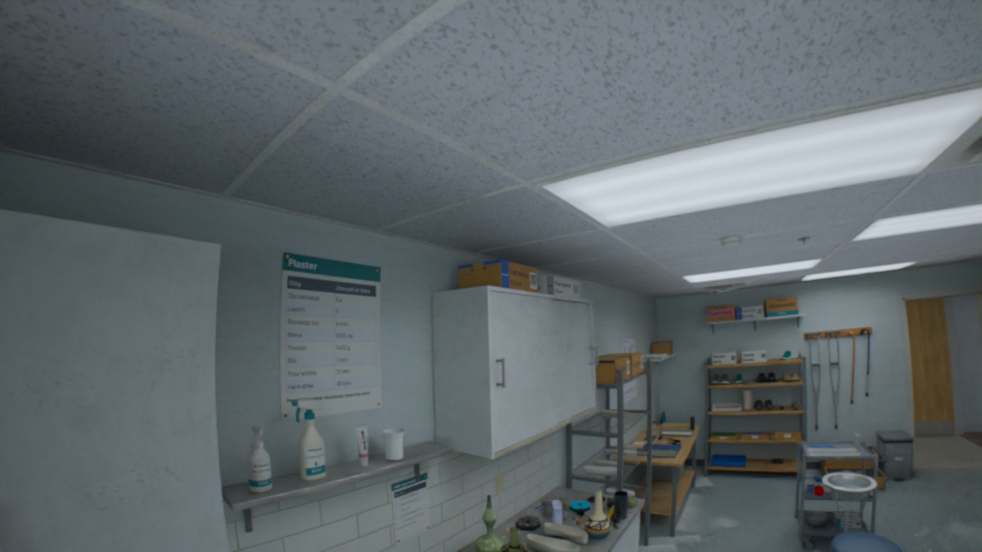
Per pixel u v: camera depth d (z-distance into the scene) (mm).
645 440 3688
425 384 1623
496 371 1515
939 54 390
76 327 486
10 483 363
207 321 694
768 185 1010
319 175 949
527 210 1315
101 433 492
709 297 4693
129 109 537
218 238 1007
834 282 3684
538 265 2364
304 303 1223
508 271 1708
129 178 796
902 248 1970
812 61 477
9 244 409
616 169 956
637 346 4208
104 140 613
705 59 519
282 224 1189
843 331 3545
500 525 1855
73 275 491
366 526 1240
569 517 1899
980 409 3190
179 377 629
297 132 725
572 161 933
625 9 436
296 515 1042
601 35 492
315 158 851
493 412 1465
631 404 3866
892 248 1970
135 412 548
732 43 473
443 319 1662
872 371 3281
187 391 637
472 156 890
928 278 2976
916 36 371
